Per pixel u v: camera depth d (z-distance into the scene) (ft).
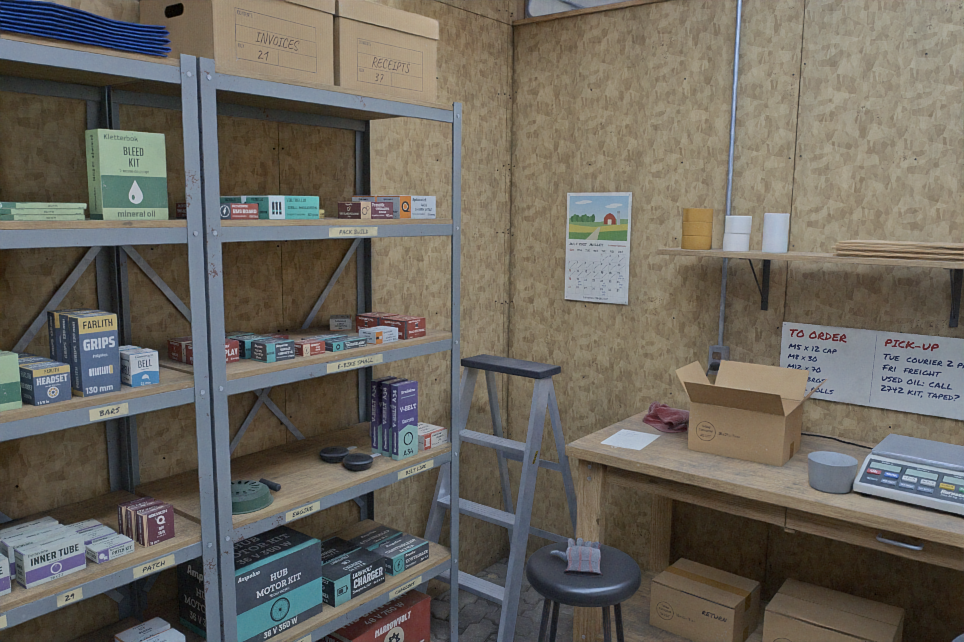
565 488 10.332
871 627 7.581
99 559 5.573
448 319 10.527
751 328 9.374
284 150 8.140
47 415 5.084
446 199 10.244
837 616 7.788
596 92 10.306
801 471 7.654
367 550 8.082
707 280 9.649
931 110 7.952
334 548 8.120
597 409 10.846
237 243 7.804
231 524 6.299
